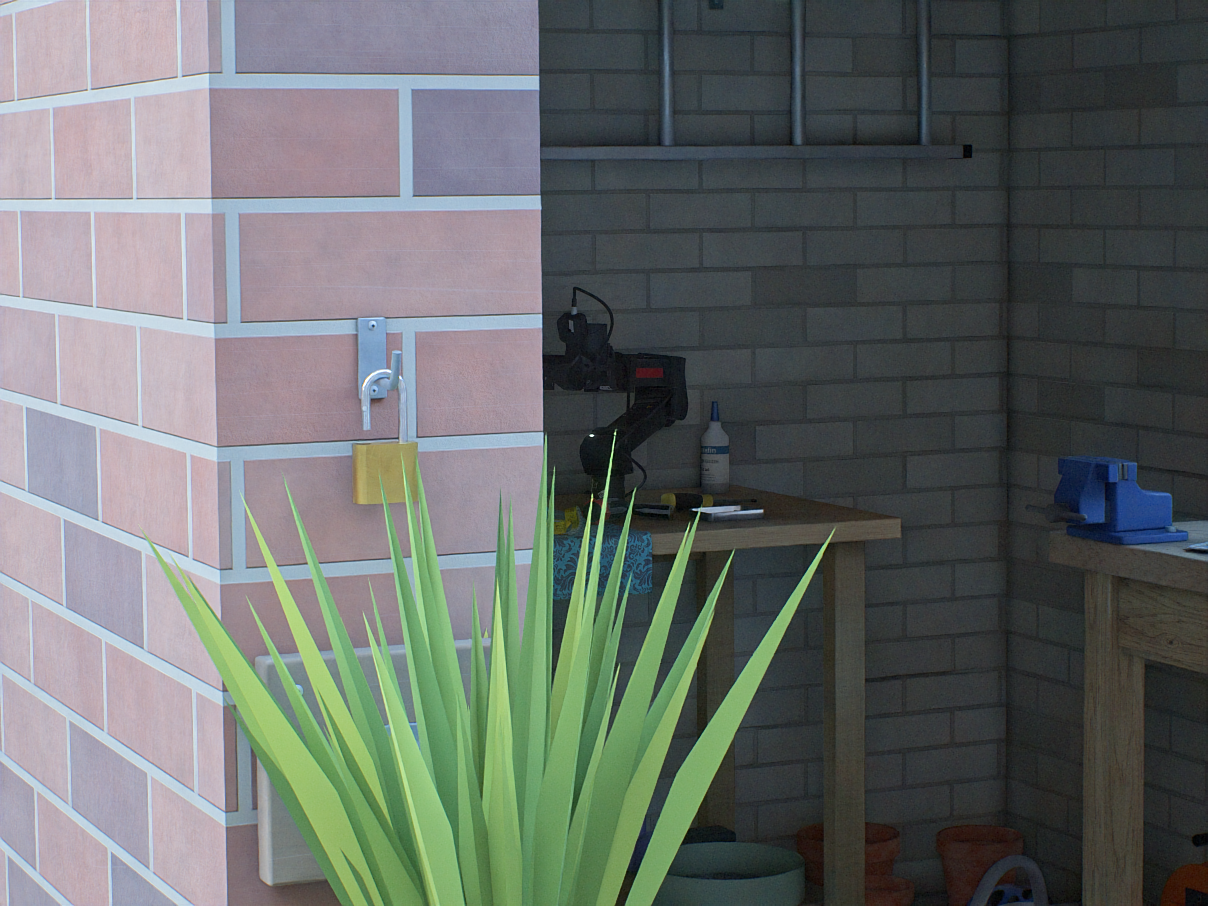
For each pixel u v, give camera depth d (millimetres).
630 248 5358
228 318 1711
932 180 5619
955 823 5762
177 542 1804
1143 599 4396
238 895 1743
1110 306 5386
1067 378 5530
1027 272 5642
